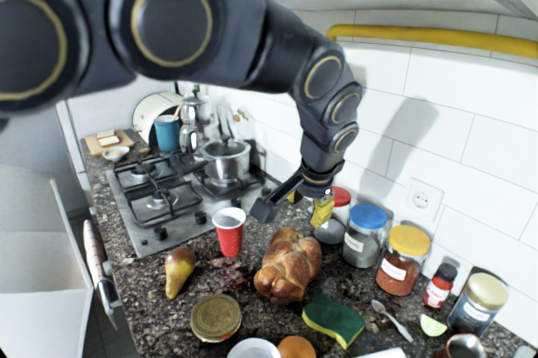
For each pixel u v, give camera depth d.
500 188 0.461
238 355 0.395
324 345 0.495
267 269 0.585
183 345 0.491
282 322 0.539
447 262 0.584
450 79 0.485
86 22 0.088
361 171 0.720
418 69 0.529
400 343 0.492
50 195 1.328
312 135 0.289
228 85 0.142
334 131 0.258
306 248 0.642
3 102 0.077
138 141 1.406
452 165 0.526
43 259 0.883
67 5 0.076
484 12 0.385
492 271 0.504
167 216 0.837
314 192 0.355
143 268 0.658
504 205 0.462
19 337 0.720
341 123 0.247
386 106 0.611
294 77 0.166
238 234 0.666
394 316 0.545
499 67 0.413
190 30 0.105
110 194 0.953
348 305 0.573
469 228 0.527
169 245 0.724
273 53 0.143
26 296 0.714
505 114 0.425
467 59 0.451
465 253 0.545
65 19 0.077
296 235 0.695
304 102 0.192
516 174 0.434
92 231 1.026
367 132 0.672
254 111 1.061
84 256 1.875
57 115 1.807
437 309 0.554
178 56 0.108
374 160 0.678
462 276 0.561
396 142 0.616
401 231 0.578
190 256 0.622
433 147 0.549
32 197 1.232
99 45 0.092
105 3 0.086
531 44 0.334
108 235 0.760
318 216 0.391
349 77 0.208
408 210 0.624
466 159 0.500
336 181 0.805
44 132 1.912
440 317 0.536
